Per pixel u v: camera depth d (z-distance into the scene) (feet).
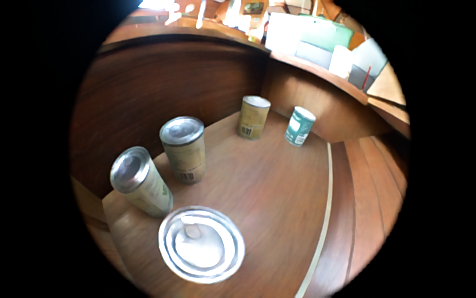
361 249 0.220
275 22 0.788
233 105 1.392
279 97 1.622
